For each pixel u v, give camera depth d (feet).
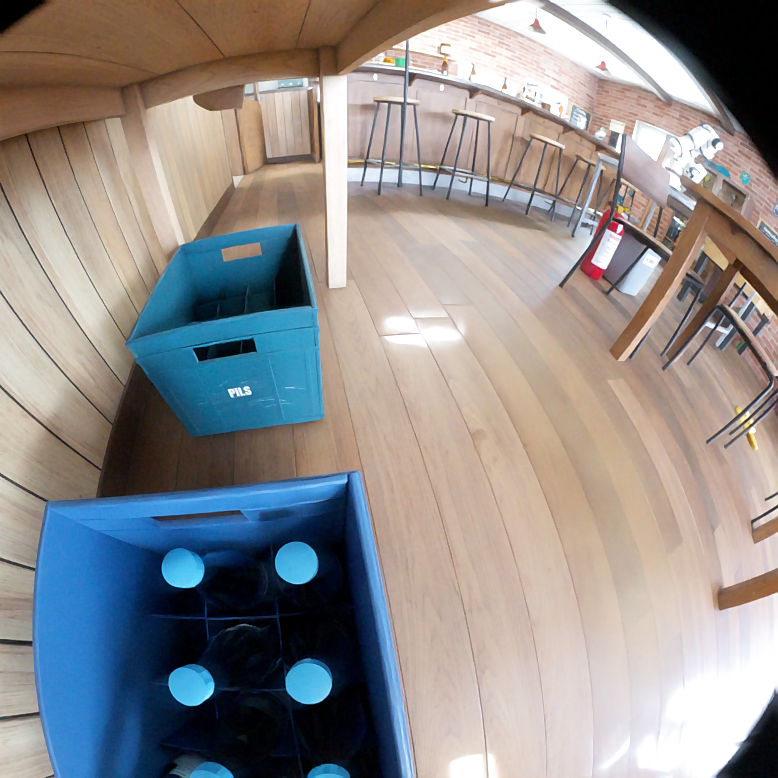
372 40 0.541
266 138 8.928
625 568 1.338
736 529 1.108
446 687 1.160
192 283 2.148
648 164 1.171
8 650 0.545
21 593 0.754
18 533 0.845
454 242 3.901
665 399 2.167
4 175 0.492
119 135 1.322
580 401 2.148
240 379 1.604
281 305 2.325
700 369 2.566
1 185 0.509
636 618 1.113
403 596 1.466
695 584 1.051
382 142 5.491
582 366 2.398
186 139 2.800
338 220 2.356
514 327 2.690
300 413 1.969
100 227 1.484
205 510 0.741
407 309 2.806
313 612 1.034
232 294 2.402
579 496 1.685
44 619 0.494
